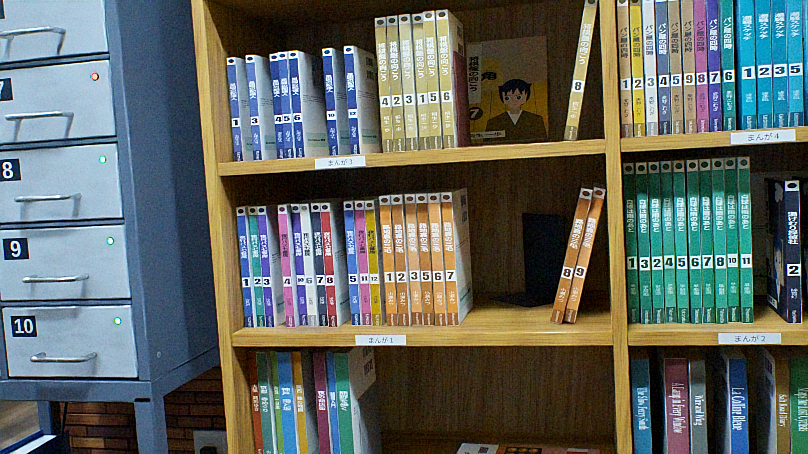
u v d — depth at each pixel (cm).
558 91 124.6
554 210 126.6
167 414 149.4
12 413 295.6
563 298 103.0
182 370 112.7
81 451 154.5
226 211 110.0
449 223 105.4
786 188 94.9
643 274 99.7
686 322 99.4
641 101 98.7
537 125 117.4
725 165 97.1
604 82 94.7
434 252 105.8
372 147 113.8
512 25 125.3
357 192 134.0
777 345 103.2
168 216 110.7
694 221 97.8
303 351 113.2
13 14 104.1
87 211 104.3
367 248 109.2
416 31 104.5
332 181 134.8
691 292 98.7
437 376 133.8
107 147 102.7
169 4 113.3
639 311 104.1
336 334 106.3
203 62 106.6
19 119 102.2
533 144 97.8
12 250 107.6
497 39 126.1
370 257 108.6
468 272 115.7
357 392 113.2
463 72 111.1
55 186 105.1
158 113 109.2
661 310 100.0
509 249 128.8
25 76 104.5
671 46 96.6
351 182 134.0
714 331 94.9
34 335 108.0
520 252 128.5
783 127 94.9
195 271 117.5
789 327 94.4
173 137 112.9
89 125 103.0
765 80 94.4
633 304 101.4
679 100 97.0
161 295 108.1
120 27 101.2
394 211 106.8
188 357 114.5
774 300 102.8
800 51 94.0
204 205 121.1
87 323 105.9
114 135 102.6
